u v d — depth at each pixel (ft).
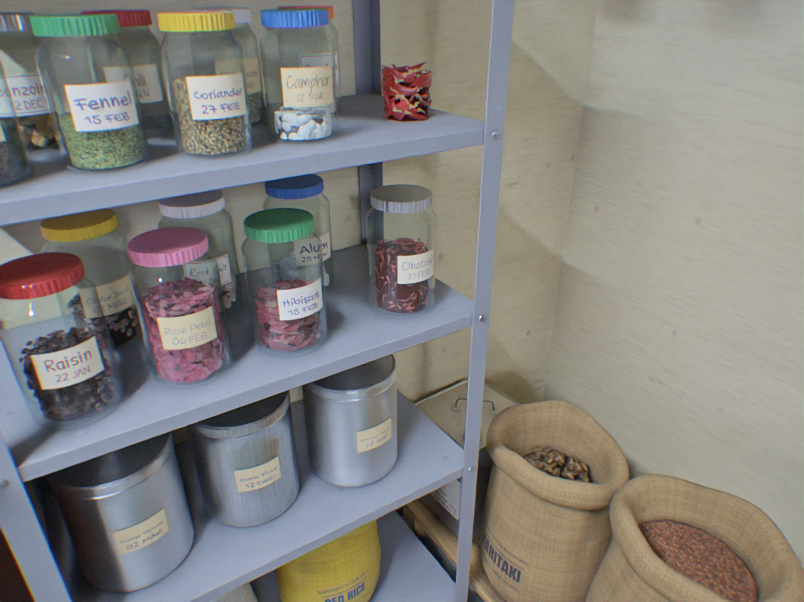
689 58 4.209
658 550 3.594
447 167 4.562
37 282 2.270
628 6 4.498
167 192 2.239
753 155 4.014
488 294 3.423
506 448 4.214
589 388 5.913
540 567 4.268
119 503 2.904
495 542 4.516
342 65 3.781
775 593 3.107
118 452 3.007
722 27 3.968
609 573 3.701
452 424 5.026
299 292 2.879
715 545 3.626
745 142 4.036
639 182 4.816
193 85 2.277
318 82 2.539
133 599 3.149
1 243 3.160
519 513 4.240
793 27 3.622
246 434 3.240
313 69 2.504
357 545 4.234
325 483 3.877
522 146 4.892
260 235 2.754
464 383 5.546
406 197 3.158
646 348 5.191
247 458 3.313
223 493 3.432
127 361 3.022
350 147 2.598
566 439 4.622
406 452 4.130
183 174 2.246
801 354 4.089
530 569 4.315
